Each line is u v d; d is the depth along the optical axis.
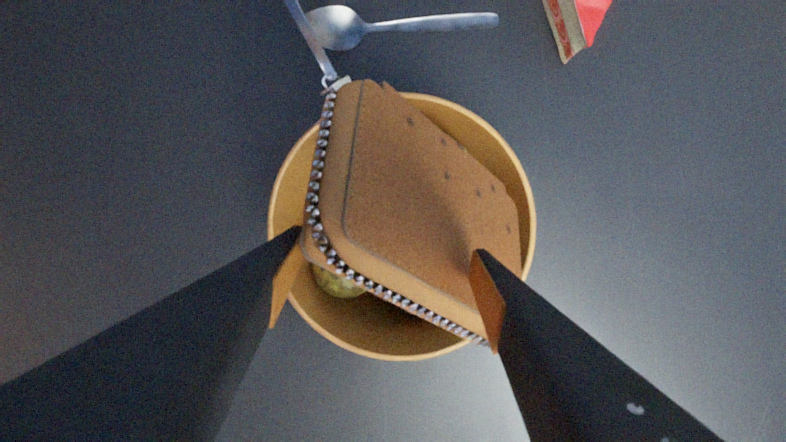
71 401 0.071
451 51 0.485
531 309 0.130
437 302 0.172
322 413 0.487
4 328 0.496
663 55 0.479
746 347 0.476
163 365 0.084
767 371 0.476
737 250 0.477
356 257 0.150
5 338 0.496
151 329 0.094
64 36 0.495
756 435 0.476
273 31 0.490
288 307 0.488
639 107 0.480
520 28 0.483
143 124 0.493
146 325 0.096
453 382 0.484
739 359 0.477
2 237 0.496
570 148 0.482
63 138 0.495
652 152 0.479
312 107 0.488
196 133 0.491
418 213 0.174
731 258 0.477
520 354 0.116
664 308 0.479
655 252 0.479
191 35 0.492
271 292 0.130
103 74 0.494
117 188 0.493
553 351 0.108
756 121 0.477
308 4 0.489
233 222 0.490
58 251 0.495
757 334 0.476
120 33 0.494
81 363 0.081
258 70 0.490
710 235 0.478
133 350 0.087
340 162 0.157
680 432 0.084
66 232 0.495
